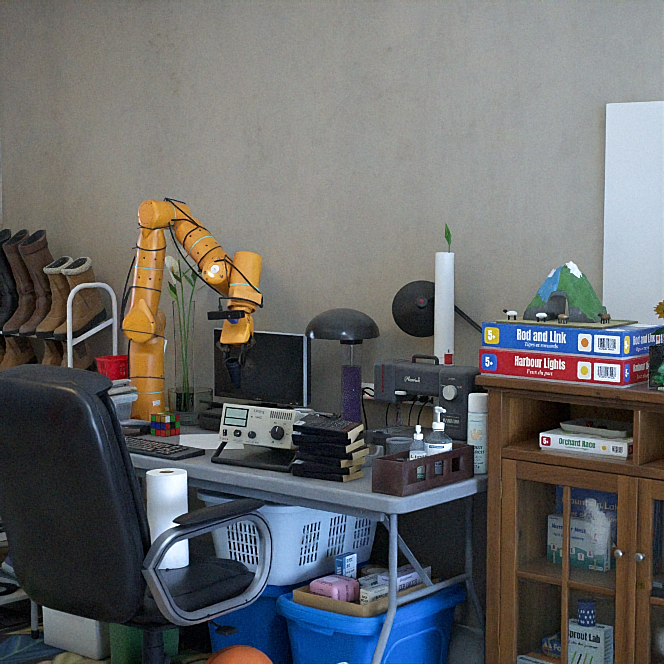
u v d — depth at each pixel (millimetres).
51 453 3784
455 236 4616
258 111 5131
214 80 5260
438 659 4444
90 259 5586
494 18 4461
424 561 4795
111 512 3762
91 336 5813
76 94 5762
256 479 4179
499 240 4509
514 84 4431
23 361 5910
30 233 6017
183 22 5342
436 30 4605
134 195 5585
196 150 5347
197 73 5314
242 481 4217
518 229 4460
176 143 5413
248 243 5210
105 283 5733
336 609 4215
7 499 4000
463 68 4549
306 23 4955
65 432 3721
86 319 5572
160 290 5008
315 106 4957
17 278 5766
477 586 4662
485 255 4547
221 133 5257
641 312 4186
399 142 4734
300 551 4411
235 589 4148
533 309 4020
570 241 4344
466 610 4698
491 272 4537
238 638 4593
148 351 5054
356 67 4828
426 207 4682
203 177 5334
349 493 3954
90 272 5580
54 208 5904
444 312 4516
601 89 4239
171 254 5475
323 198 4964
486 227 4537
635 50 4158
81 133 5760
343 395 4741
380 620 4140
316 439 4112
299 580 4438
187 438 4816
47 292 5717
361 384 4877
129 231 5619
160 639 4246
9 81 6033
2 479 3974
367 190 4836
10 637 5041
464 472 4116
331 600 4225
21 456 3873
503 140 4472
